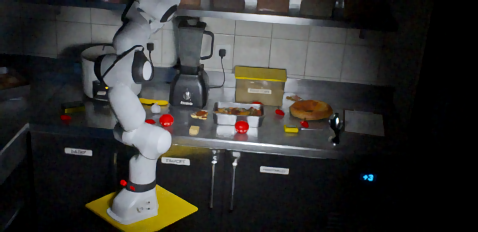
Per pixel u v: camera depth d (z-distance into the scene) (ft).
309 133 9.608
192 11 9.823
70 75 11.371
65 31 11.206
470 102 15.756
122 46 7.339
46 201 9.966
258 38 10.923
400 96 11.104
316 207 9.545
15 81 10.497
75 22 11.121
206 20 10.881
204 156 9.374
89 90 10.225
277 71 10.709
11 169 9.018
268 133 9.521
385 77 10.989
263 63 11.097
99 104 10.192
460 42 15.038
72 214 10.019
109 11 10.980
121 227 8.041
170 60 11.239
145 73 7.280
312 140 9.378
